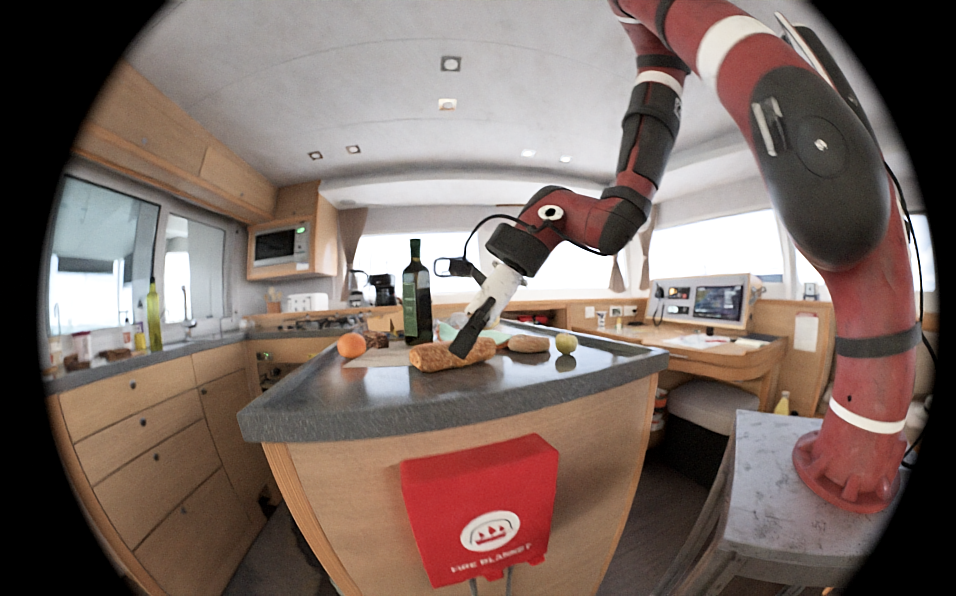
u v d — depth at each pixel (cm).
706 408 91.4
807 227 8.0
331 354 52.0
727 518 12.9
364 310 156.8
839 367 10.6
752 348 78.5
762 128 8.1
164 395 36.4
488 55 66.6
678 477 101.2
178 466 33.7
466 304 169.5
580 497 34.8
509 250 40.1
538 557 26.7
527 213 40.8
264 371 91.5
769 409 84.4
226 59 27.3
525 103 96.8
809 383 62.8
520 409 27.6
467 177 157.0
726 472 29.5
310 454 20.7
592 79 75.6
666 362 38.1
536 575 33.8
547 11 43.7
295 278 170.8
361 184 146.2
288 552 56.8
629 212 31.1
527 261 40.0
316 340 97.1
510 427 28.8
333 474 21.6
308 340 96.3
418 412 23.5
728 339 102.7
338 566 20.9
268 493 80.7
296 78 55.8
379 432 22.2
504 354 50.9
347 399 27.2
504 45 61.3
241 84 43.3
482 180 159.3
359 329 96.8
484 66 72.7
